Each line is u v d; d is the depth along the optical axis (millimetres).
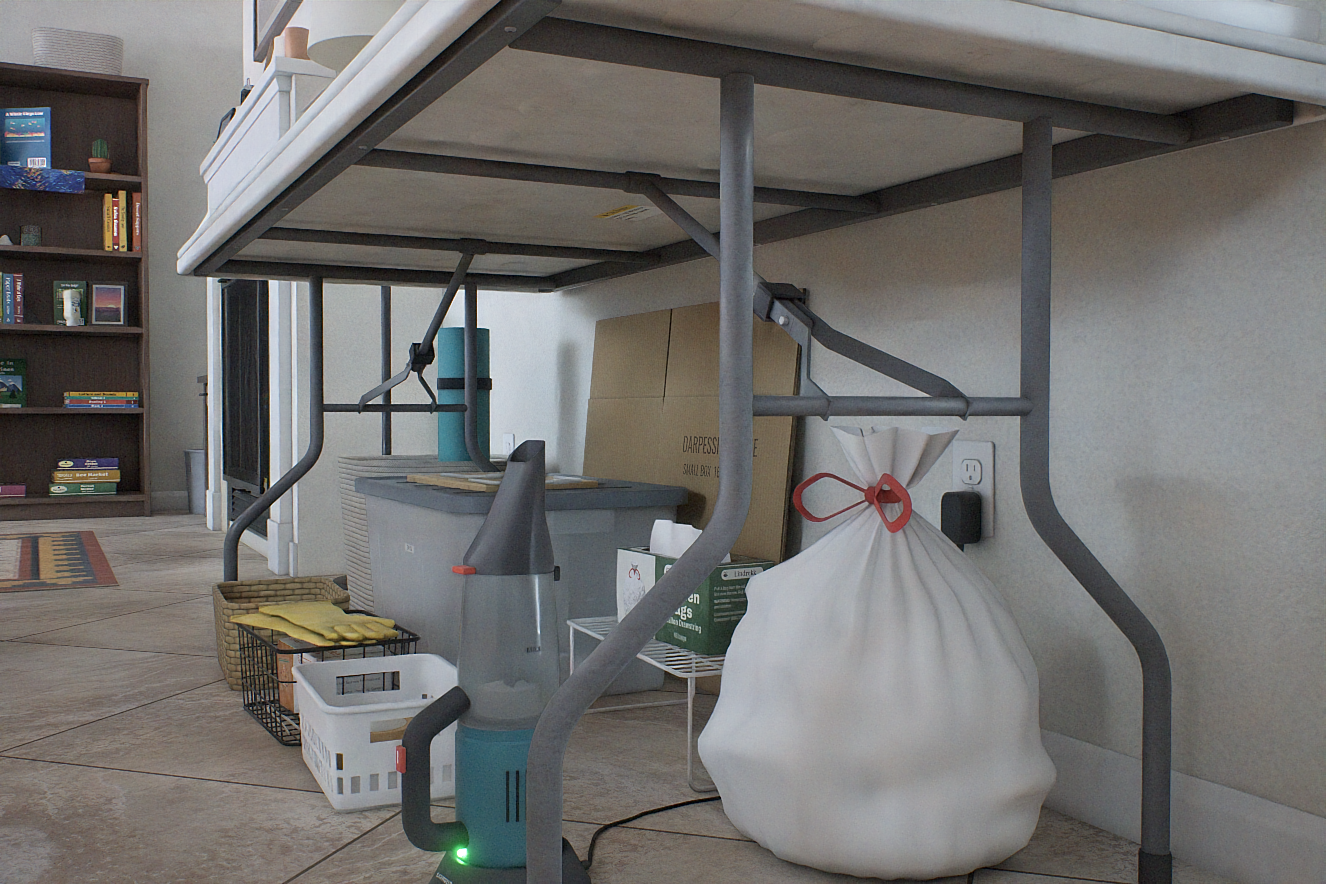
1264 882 1119
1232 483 1158
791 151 1306
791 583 1180
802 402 931
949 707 1086
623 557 1676
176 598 2852
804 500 1802
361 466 2447
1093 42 859
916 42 919
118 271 5222
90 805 1361
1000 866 1182
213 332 4431
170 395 5349
